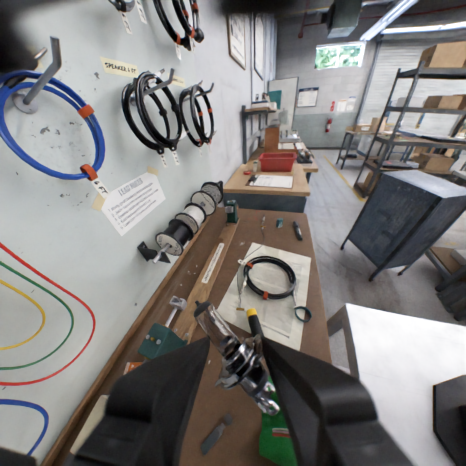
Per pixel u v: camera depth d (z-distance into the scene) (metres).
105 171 0.291
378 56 3.503
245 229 0.716
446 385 0.226
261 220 0.760
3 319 0.170
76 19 0.191
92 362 0.298
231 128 1.075
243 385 0.091
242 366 0.088
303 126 5.266
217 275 0.527
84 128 0.243
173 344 0.310
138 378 0.053
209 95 0.698
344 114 4.663
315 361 0.066
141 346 0.269
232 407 0.271
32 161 0.163
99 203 0.287
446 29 2.336
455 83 3.189
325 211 2.284
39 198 0.201
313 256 0.545
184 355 0.077
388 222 1.072
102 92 0.258
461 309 0.987
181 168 0.535
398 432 0.202
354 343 0.323
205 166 0.712
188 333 0.377
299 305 0.414
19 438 0.174
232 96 1.008
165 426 0.061
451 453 0.168
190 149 0.573
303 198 0.885
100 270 0.305
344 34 2.529
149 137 0.382
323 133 5.202
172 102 0.347
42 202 0.205
